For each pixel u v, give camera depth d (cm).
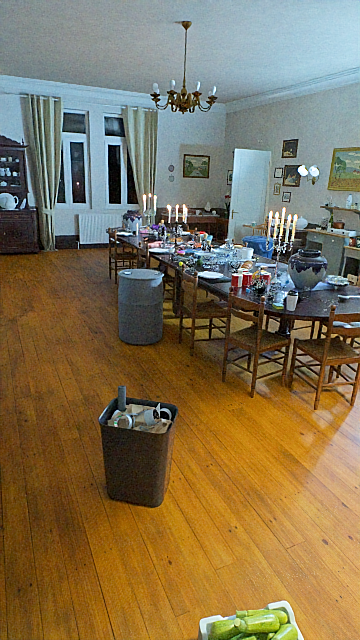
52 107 827.6
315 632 162.3
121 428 202.8
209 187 1039.2
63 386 338.9
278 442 278.3
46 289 613.9
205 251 483.0
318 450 271.8
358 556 196.0
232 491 233.0
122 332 426.0
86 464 249.5
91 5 434.2
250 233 899.8
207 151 1006.2
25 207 873.3
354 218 676.3
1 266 746.3
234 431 288.3
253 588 178.5
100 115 880.2
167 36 519.6
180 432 284.5
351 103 658.8
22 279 664.1
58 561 187.0
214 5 420.7
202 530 206.5
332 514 220.0
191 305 416.0
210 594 175.1
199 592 175.8
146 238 614.0
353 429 296.8
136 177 950.4
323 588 179.9
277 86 768.9
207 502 224.3
